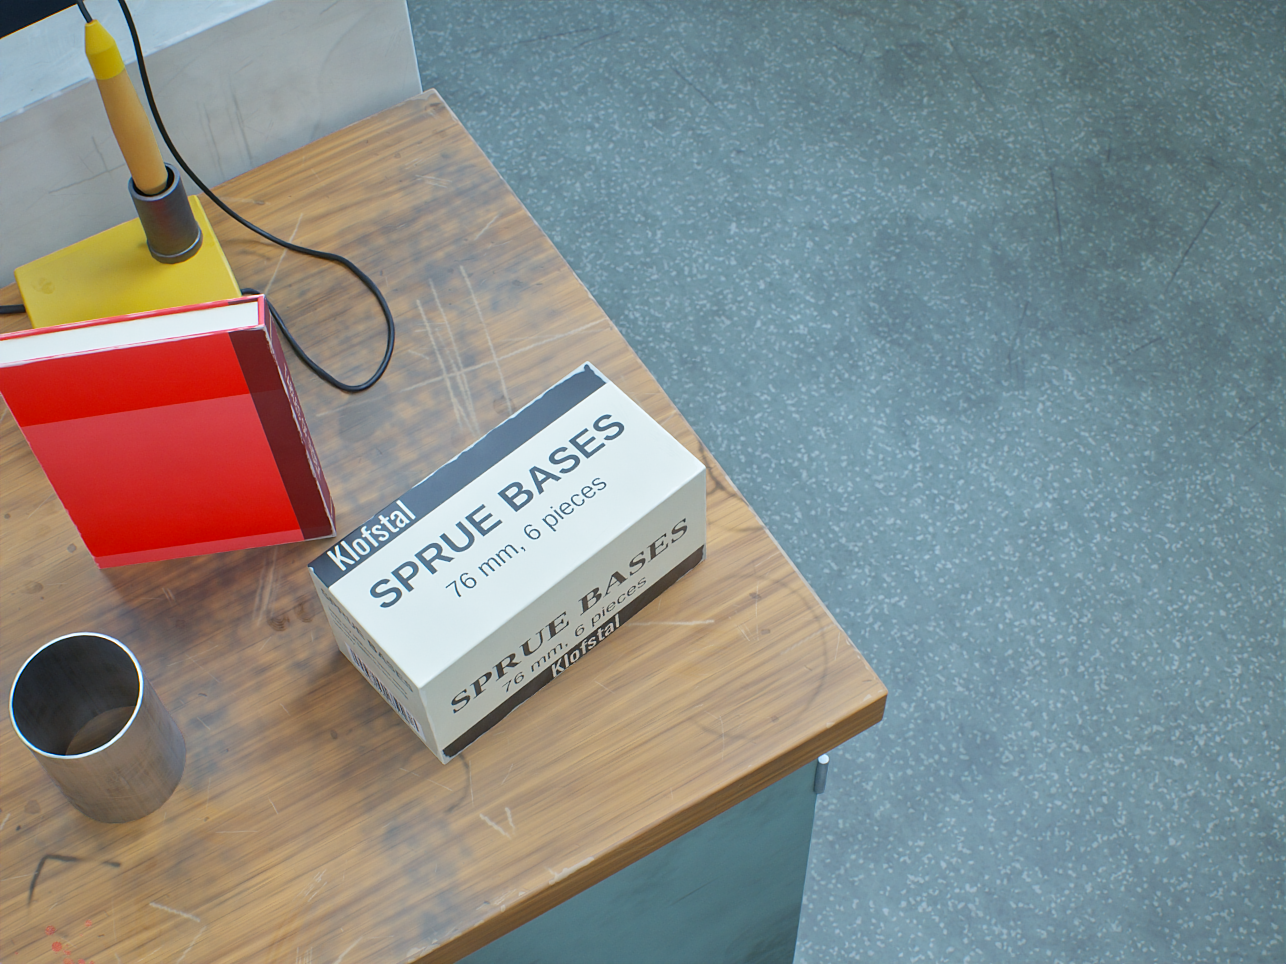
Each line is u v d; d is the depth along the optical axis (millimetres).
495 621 928
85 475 983
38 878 962
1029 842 1899
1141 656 2013
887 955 1837
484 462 981
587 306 1164
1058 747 1957
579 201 2403
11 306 1174
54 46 1134
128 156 1034
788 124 2469
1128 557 2083
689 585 1051
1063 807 1919
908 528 2114
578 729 1003
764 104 2491
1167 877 1870
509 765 993
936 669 2014
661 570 1024
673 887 1152
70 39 1137
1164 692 1988
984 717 1980
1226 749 1947
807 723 1001
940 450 2172
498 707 992
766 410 2210
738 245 2353
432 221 1207
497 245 1194
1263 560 2075
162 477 996
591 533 955
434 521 961
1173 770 1937
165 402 938
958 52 2539
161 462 984
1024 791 1931
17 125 1110
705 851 1131
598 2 2616
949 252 2338
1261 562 2073
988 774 1943
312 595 1054
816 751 1020
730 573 1054
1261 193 2383
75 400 925
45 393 915
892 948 1841
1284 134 2443
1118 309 2280
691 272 2331
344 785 989
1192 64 2520
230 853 968
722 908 1247
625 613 1029
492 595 936
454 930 942
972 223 2364
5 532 1085
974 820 1915
